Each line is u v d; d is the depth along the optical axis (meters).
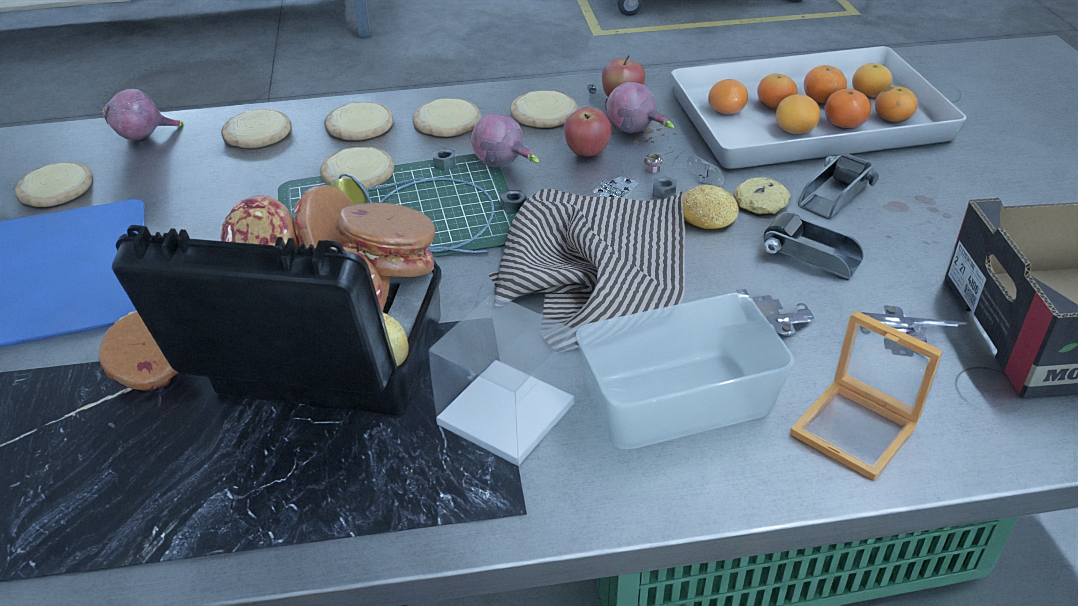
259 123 1.406
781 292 1.110
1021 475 0.897
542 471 0.914
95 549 0.852
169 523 0.872
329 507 0.883
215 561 0.843
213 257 0.784
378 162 1.311
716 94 1.394
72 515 0.881
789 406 0.972
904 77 1.465
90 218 1.249
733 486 0.895
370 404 0.962
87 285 1.140
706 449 0.930
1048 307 0.912
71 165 1.329
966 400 0.972
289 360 0.861
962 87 1.481
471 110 1.424
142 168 1.349
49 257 1.185
